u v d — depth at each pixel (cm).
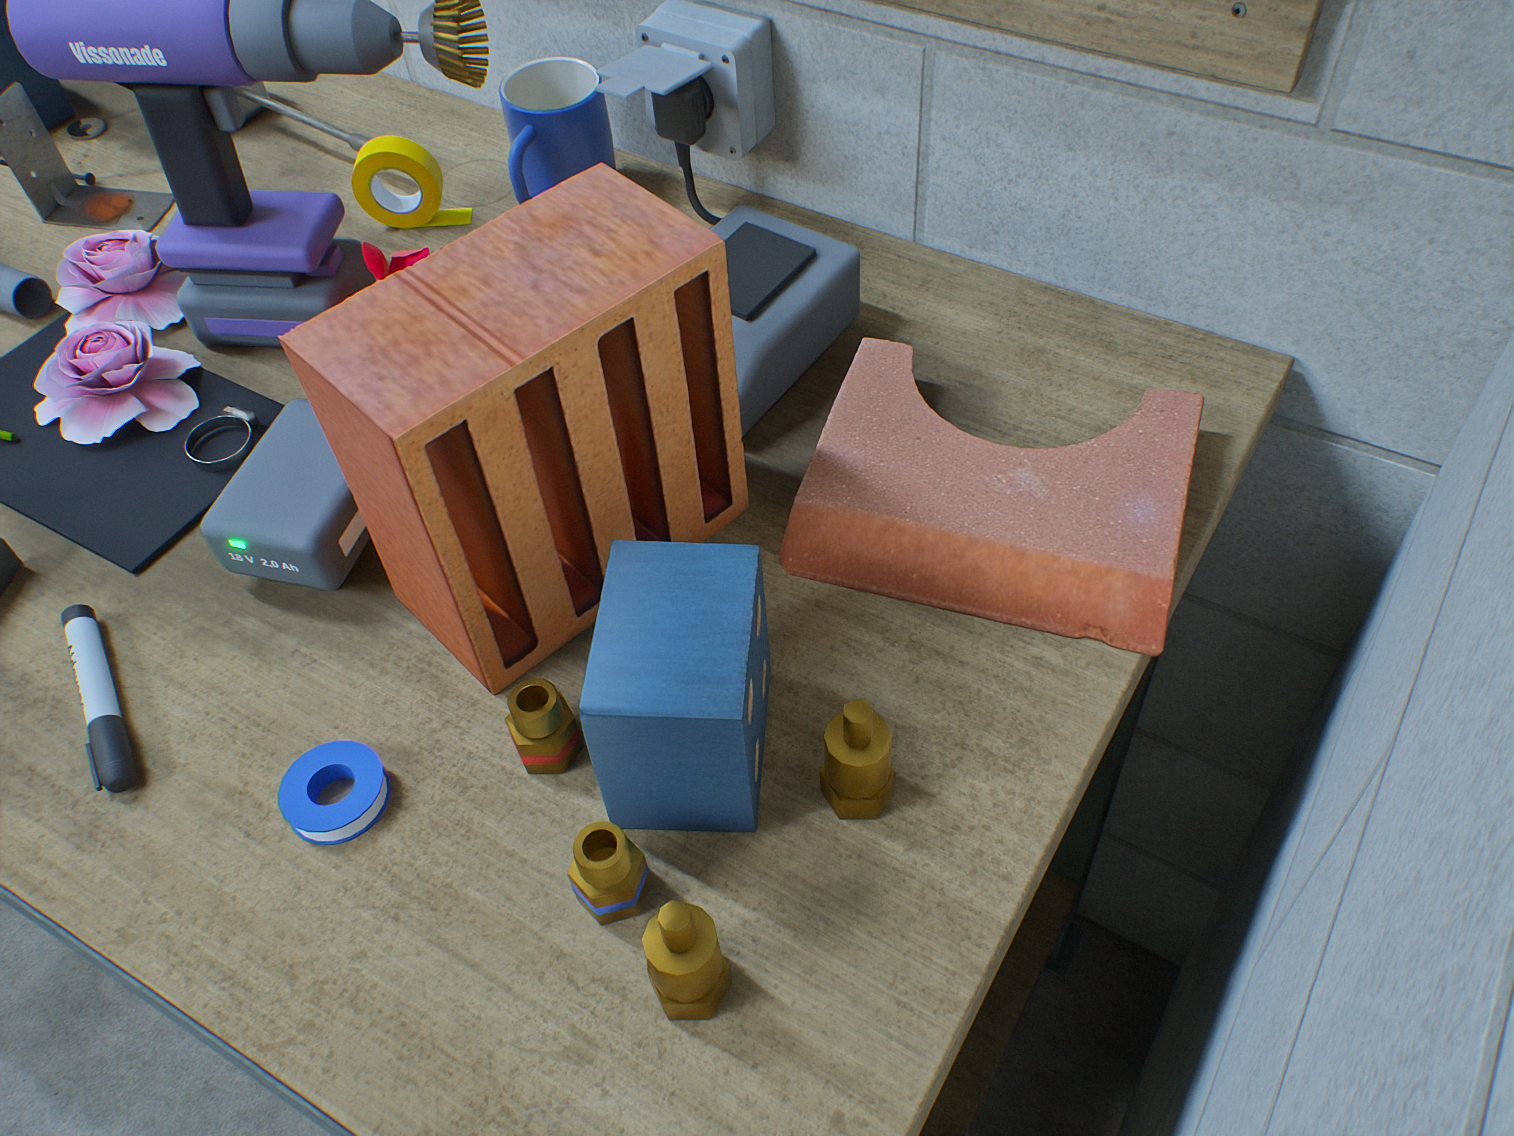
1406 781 41.1
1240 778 119.3
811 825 64.2
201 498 80.6
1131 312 88.1
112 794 67.7
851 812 63.7
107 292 92.2
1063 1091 142.2
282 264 84.4
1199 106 76.5
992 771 65.6
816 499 74.4
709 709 55.8
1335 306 80.8
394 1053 58.1
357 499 67.8
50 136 100.9
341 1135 56.2
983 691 68.8
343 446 62.9
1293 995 46.0
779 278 82.7
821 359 86.8
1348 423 86.2
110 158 107.0
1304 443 89.2
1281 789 103.9
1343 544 93.6
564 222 64.3
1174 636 110.3
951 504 73.6
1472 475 62.6
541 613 69.1
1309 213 77.5
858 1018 57.9
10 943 160.7
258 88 109.0
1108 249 86.7
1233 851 128.1
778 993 58.8
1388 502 89.0
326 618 74.5
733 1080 56.4
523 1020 58.7
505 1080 57.0
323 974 60.6
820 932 60.5
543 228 64.0
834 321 85.9
